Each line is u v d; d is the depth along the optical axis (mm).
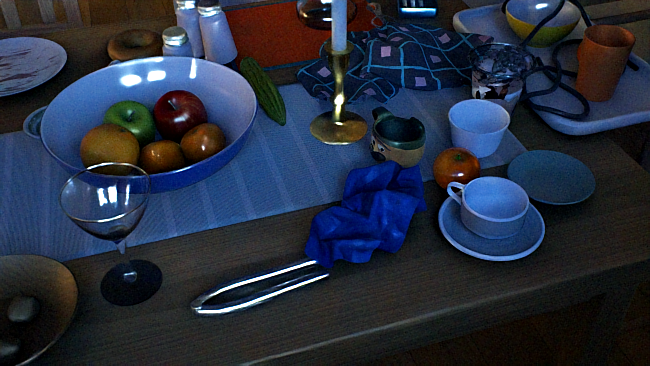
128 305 788
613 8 1847
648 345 1636
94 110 1000
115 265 837
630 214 894
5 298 791
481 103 994
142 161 908
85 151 870
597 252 842
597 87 1050
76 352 739
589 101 1071
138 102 962
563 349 1083
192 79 1038
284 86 1141
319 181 951
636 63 1145
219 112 1011
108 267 834
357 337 755
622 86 1102
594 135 1027
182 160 922
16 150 1016
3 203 926
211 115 1015
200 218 897
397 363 1607
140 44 1236
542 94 1056
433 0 1373
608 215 893
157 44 1196
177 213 905
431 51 1171
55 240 869
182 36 1062
